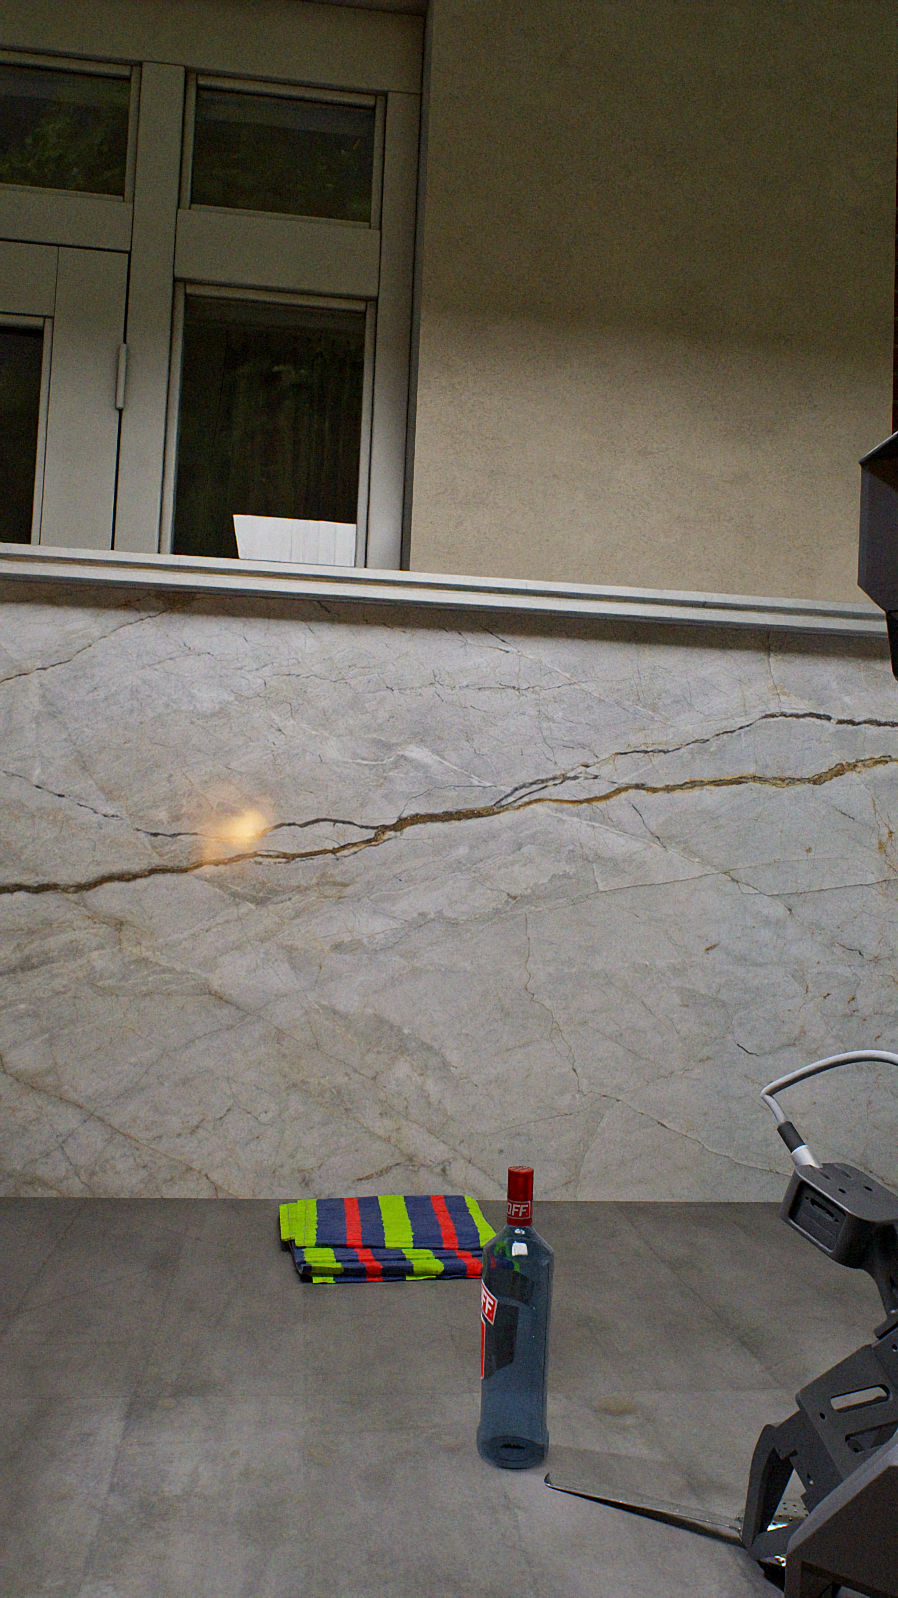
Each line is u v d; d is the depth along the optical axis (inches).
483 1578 21.10
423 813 45.83
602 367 62.39
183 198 65.90
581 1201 45.61
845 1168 22.77
